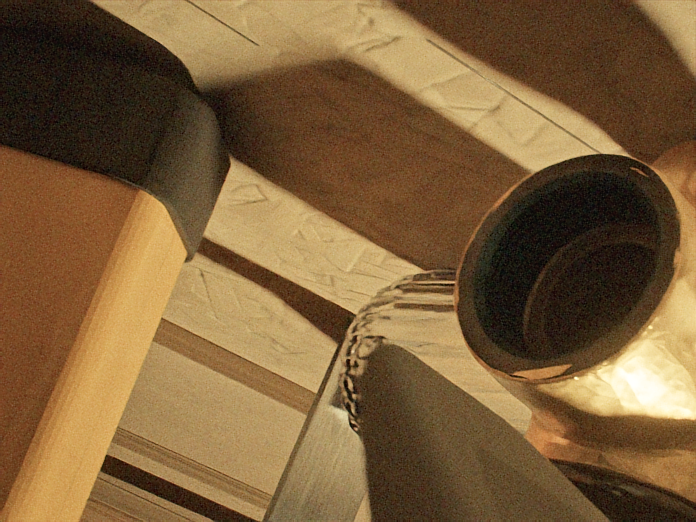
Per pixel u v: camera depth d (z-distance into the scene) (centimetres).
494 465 9.1
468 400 10.0
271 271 56.2
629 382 28.9
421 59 35.8
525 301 32.1
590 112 35.2
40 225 39.1
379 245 49.2
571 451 31.1
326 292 56.2
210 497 100.5
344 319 58.6
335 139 42.3
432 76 36.5
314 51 37.5
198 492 100.3
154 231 40.4
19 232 39.0
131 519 97.7
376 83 37.9
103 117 39.9
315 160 44.3
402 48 35.7
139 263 40.0
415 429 8.7
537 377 28.9
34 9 41.4
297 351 65.9
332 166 44.2
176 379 74.5
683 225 29.0
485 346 29.9
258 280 57.9
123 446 94.2
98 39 41.7
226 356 70.2
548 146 37.8
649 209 29.7
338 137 42.1
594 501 30.7
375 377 9.6
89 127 39.8
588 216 31.9
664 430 30.4
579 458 31.0
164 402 81.3
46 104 40.0
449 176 41.8
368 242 49.3
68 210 39.3
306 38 37.0
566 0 31.0
